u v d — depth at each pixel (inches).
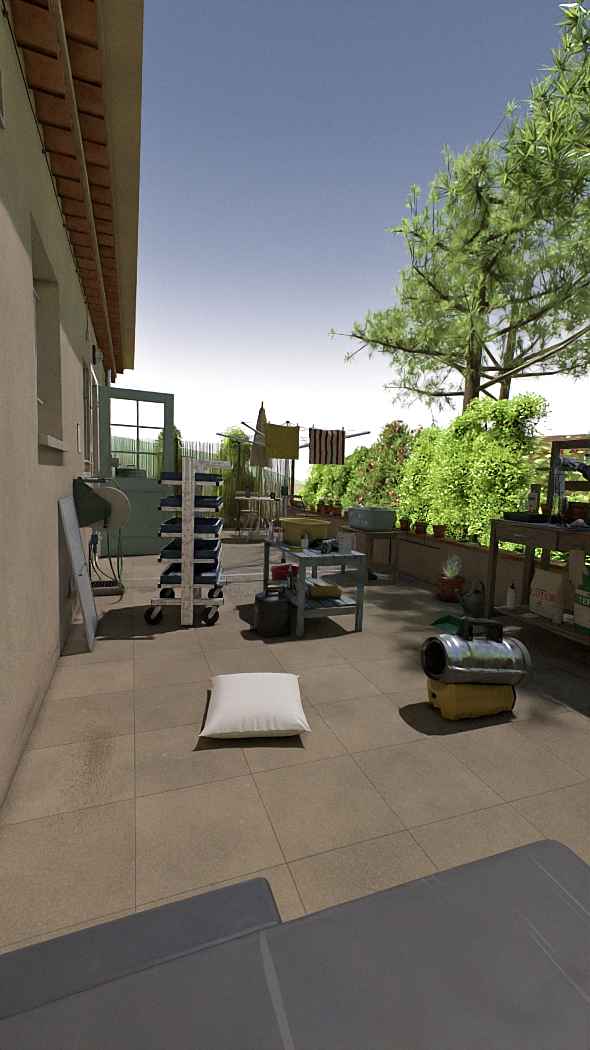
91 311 186.21
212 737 71.86
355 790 62.91
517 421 189.20
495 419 191.11
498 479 186.97
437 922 7.62
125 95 92.07
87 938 7.58
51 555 93.29
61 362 108.72
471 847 54.04
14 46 66.98
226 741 73.28
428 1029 6.18
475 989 6.68
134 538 231.83
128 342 263.58
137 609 141.73
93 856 51.07
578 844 55.29
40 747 70.43
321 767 67.58
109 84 89.73
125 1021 6.16
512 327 285.40
